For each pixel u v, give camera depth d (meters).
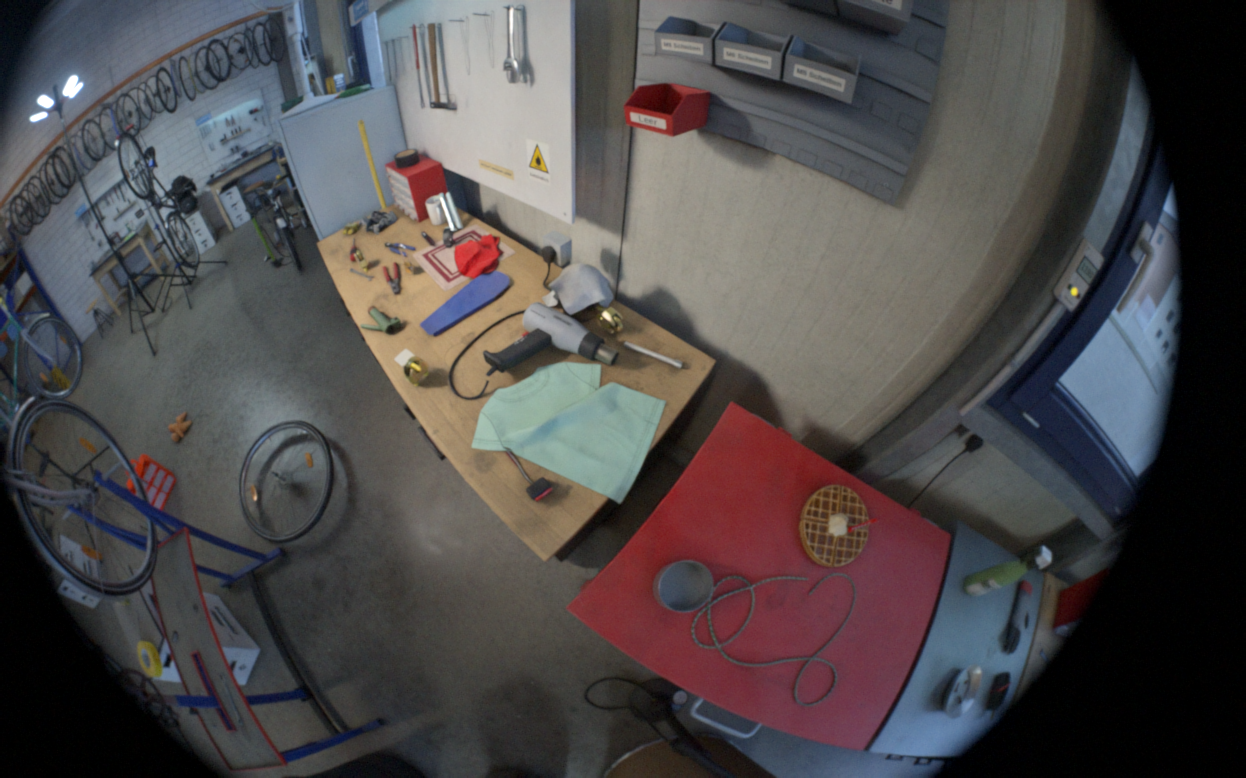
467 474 0.583
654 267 0.992
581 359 0.802
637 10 0.595
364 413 1.525
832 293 0.627
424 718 0.463
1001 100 0.185
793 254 0.661
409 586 0.920
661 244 0.929
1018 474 0.267
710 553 0.446
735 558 0.431
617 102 0.778
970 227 0.331
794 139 0.513
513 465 0.603
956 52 0.215
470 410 0.692
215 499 0.929
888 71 0.319
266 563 0.781
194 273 2.281
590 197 1.027
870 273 0.539
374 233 1.249
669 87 0.619
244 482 1.011
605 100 0.799
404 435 1.457
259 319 1.994
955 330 0.414
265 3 0.708
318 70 2.262
